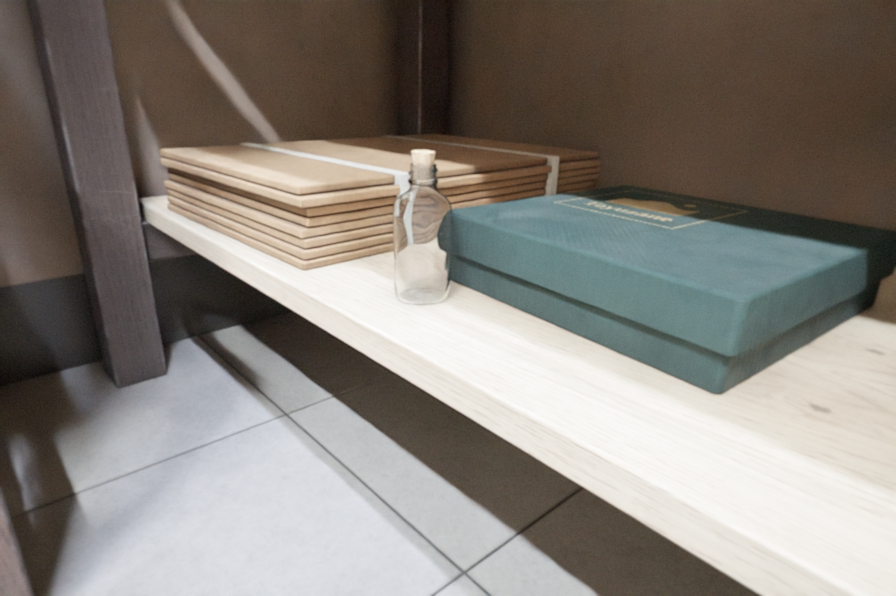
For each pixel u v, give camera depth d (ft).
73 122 1.956
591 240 1.143
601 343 1.092
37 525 1.604
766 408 0.895
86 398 2.240
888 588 0.575
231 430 2.058
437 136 2.829
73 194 2.066
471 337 1.123
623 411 0.878
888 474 0.747
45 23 1.833
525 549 1.560
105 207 2.092
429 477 1.836
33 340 2.343
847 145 1.853
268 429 2.069
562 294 1.130
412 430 2.082
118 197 2.111
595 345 1.100
